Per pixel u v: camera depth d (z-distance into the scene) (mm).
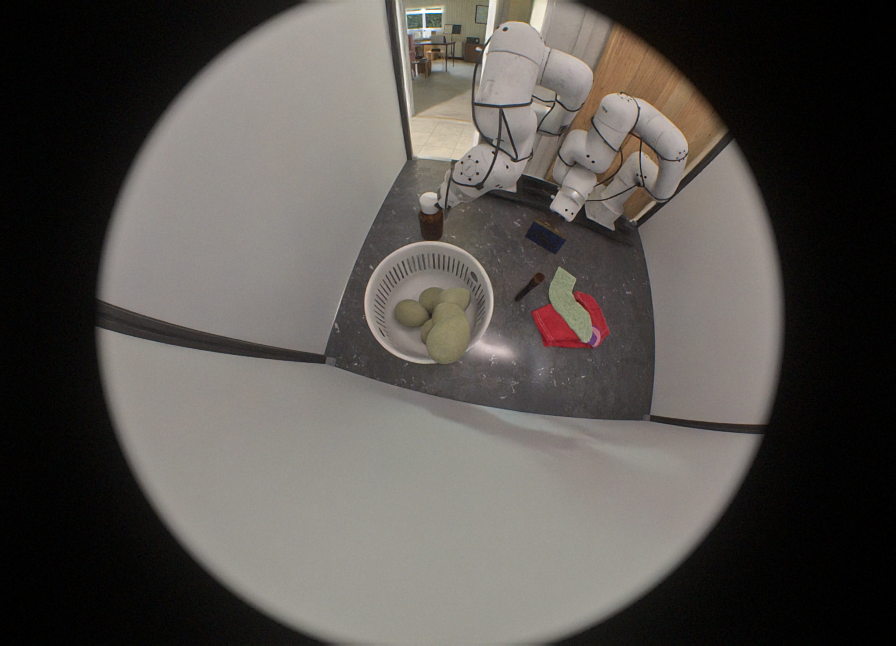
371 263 527
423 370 460
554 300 489
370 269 523
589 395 438
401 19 641
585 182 376
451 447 156
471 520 64
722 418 163
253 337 243
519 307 496
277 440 82
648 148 315
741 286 161
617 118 188
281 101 138
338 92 217
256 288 234
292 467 67
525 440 206
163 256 86
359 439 127
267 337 274
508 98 172
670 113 169
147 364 51
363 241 541
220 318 178
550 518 64
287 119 166
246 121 112
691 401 276
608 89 226
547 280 516
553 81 170
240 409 90
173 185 70
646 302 503
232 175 136
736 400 138
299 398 162
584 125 367
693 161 235
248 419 85
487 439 195
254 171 164
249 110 106
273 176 197
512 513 70
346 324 486
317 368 354
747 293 142
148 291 75
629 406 423
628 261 541
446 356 268
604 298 504
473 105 197
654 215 482
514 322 487
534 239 529
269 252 243
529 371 457
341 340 476
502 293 505
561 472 119
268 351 261
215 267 158
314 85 165
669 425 303
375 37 180
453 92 2176
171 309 106
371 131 372
